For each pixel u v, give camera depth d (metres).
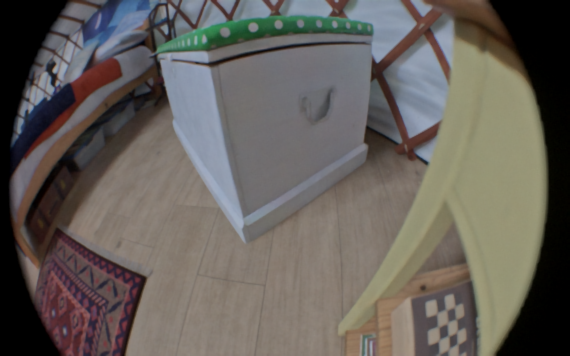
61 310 0.297
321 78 0.474
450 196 0.096
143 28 1.304
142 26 1.302
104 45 1.006
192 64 0.386
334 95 0.509
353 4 0.660
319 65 0.449
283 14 0.966
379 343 0.167
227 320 0.422
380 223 0.588
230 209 0.577
